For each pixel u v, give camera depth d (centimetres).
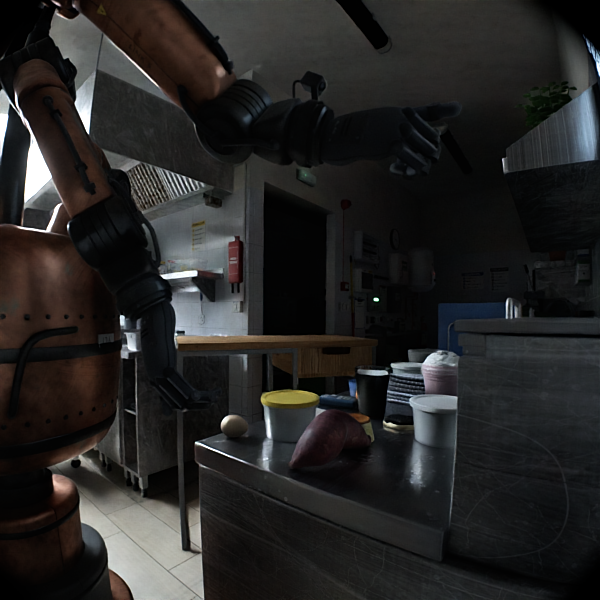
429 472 50.8
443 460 55.0
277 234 584.1
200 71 30.8
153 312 38.2
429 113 30.6
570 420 30.4
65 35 191.0
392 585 39.0
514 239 450.1
